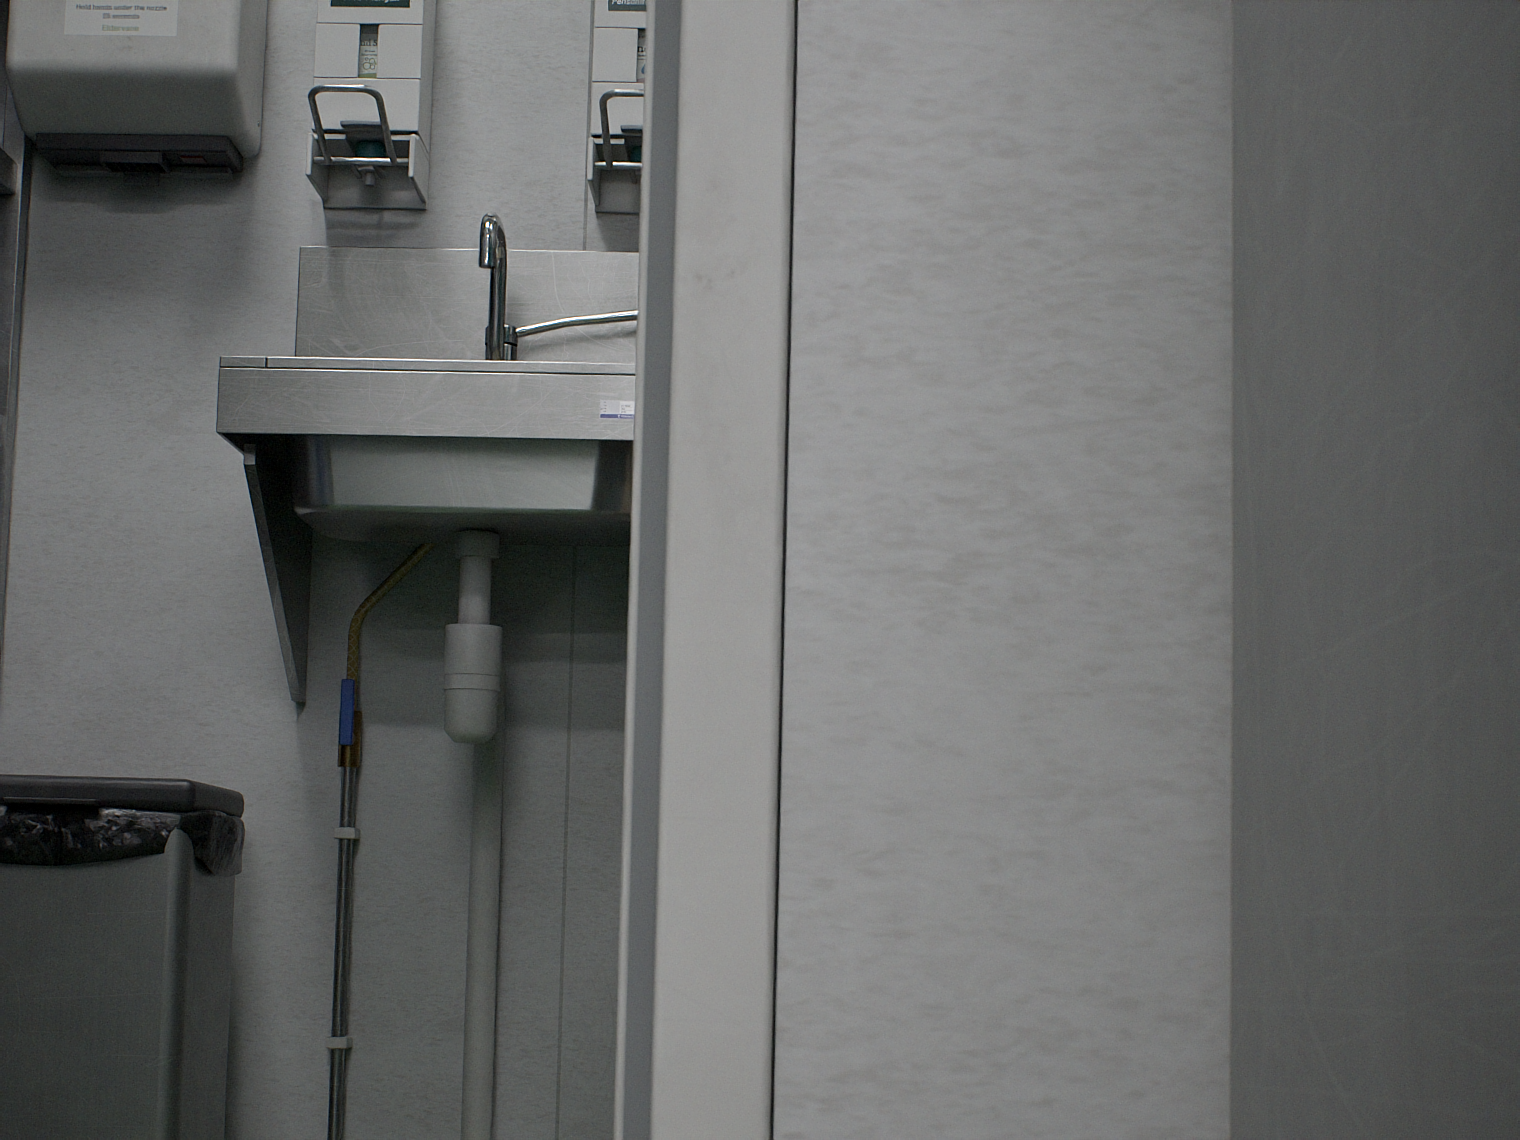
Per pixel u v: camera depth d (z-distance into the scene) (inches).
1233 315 27.89
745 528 31.37
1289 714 24.14
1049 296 31.83
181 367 118.18
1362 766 20.90
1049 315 31.80
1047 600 31.39
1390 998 19.69
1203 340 31.75
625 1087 32.59
